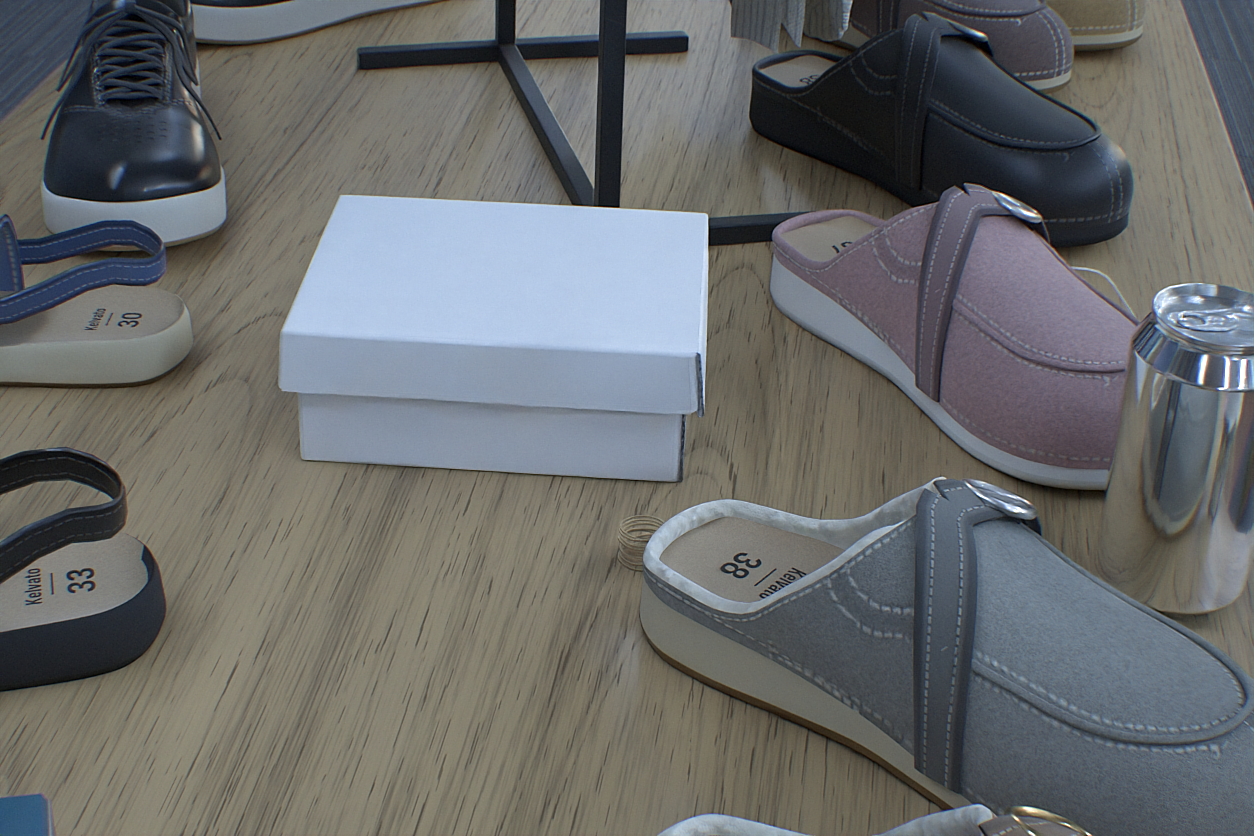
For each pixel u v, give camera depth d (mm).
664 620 787
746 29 1134
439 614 819
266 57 1360
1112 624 708
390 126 1258
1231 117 3561
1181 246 1148
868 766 746
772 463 928
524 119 1274
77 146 1089
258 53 1366
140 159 1068
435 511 885
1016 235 964
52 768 727
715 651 773
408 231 967
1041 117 1133
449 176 1194
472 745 749
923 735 714
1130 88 1367
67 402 955
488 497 896
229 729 751
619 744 753
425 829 709
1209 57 3835
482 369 880
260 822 707
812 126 1225
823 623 731
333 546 859
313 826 707
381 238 959
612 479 912
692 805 724
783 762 746
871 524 796
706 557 805
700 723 765
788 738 759
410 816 714
